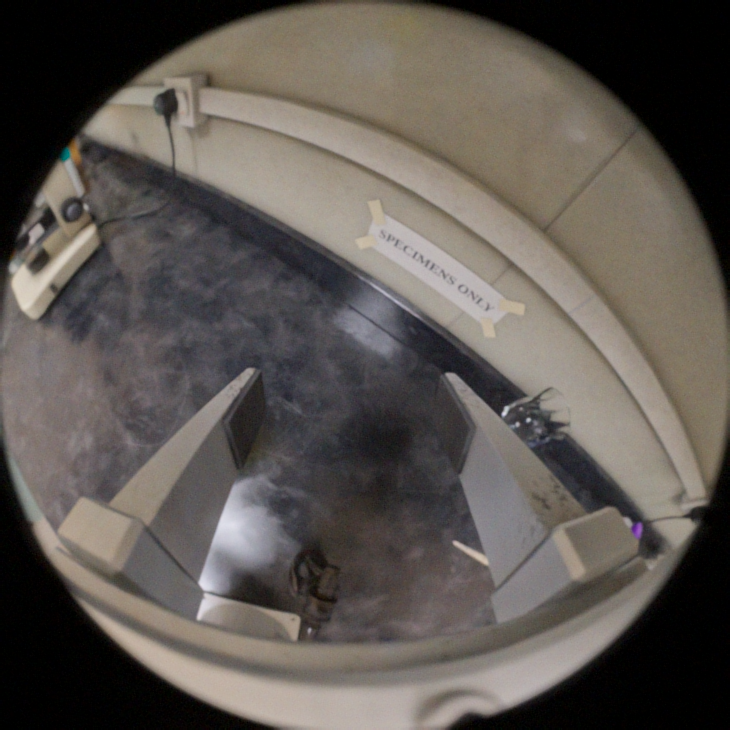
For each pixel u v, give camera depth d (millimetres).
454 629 266
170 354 317
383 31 105
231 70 170
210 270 379
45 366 235
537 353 302
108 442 247
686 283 117
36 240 277
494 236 212
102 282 315
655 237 120
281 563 263
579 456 361
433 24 86
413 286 343
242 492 284
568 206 160
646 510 353
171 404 295
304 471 315
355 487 323
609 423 294
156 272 351
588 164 122
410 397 388
